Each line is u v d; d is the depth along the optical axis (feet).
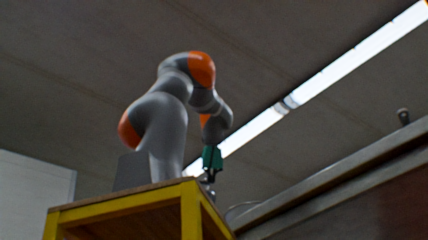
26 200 11.353
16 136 13.883
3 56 11.217
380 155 3.466
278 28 11.090
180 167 4.052
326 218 4.361
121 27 10.700
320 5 10.630
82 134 14.050
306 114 14.078
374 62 12.380
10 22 10.402
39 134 13.886
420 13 10.667
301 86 12.725
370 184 3.556
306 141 15.343
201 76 5.486
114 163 15.564
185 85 4.953
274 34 11.238
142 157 3.690
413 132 3.319
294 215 4.046
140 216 3.558
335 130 14.926
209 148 6.547
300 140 15.266
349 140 15.485
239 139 14.339
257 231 4.342
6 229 10.669
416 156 3.349
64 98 12.616
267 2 10.425
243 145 15.259
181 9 10.394
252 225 4.381
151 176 3.546
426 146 3.319
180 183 3.178
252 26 10.969
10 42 10.872
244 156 15.844
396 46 11.953
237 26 10.931
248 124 14.013
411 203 4.196
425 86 13.405
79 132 13.954
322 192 3.894
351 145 15.757
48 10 10.191
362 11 10.892
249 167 16.495
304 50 11.779
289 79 12.662
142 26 10.716
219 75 12.300
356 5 10.729
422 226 4.654
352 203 4.124
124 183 3.587
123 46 11.188
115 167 15.782
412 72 12.849
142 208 3.219
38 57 11.309
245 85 12.724
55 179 12.205
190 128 14.221
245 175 16.960
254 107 13.585
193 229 2.918
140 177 3.572
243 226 4.385
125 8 10.266
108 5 10.172
